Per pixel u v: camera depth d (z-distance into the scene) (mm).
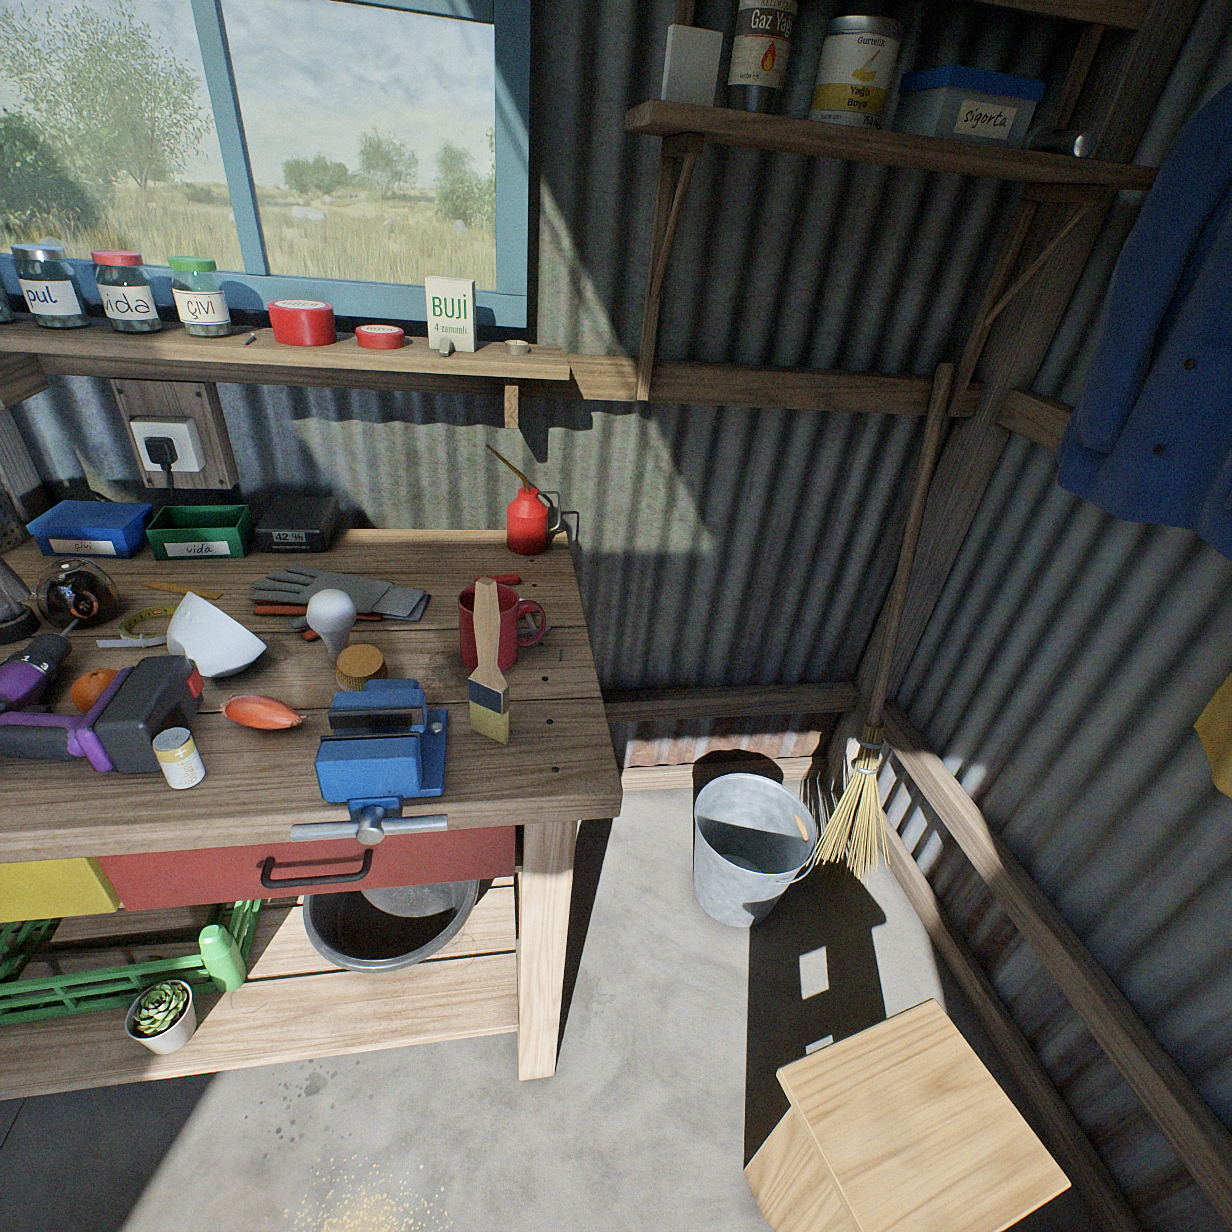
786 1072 911
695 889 1577
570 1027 1316
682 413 1280
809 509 1461
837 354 1259
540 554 1169
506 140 947
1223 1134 942
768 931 1530
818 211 1116
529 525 1127
